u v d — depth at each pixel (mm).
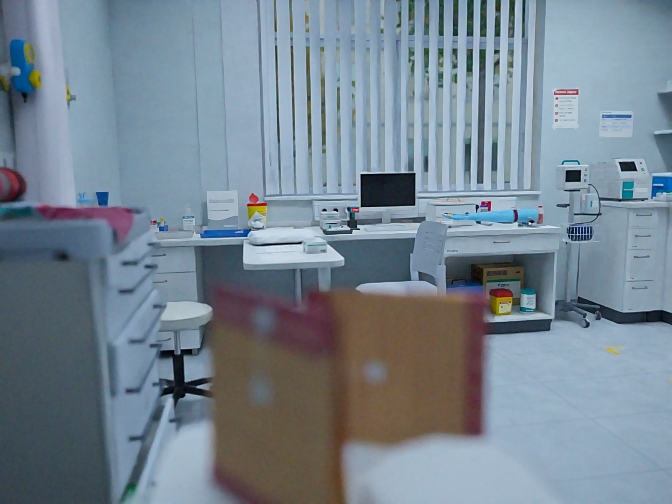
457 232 3640
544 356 3389
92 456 1259
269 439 600
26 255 1157
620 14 4300
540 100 4325
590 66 4319
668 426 2446
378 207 3997
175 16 3782
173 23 3786
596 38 4295
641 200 4094
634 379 2996
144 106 3829
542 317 3862
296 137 4057
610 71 4351
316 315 533
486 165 4339
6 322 1189
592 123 4387
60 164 2093
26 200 2096
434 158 4292
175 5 3773
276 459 593
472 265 4298
